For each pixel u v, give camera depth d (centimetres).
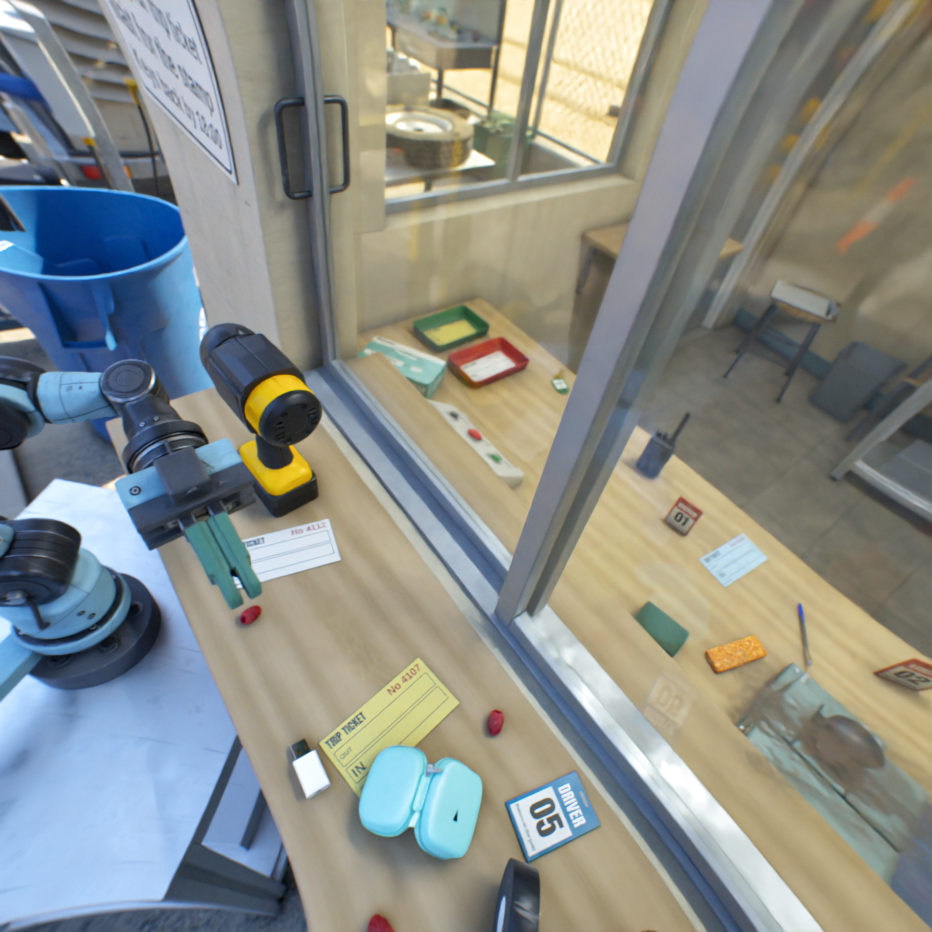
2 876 63.1
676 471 131.7
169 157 106.9
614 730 60.2
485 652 69.1
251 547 75.2
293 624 68.7
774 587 111.8
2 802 66.3
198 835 66.1
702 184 29.1
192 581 70.9
